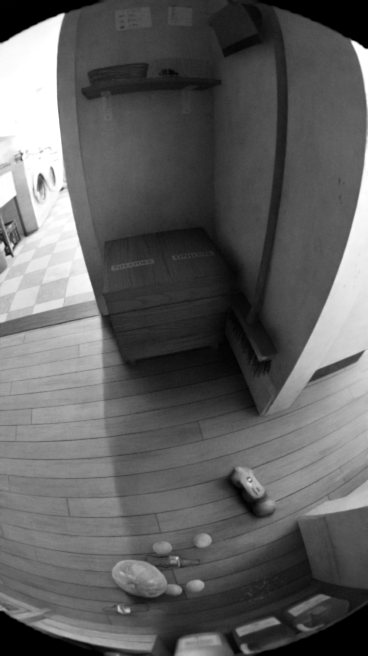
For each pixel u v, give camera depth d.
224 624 0.220
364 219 0.318
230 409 0.931
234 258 0.936
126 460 0.796
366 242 0.360
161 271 0.805
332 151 0.289
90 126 0.625
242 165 0.651
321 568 0.339
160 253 0.890
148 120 0.665
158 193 0.921
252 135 0.523
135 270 0.816
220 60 0.417
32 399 0.955
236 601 0.350
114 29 0.239
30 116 2.572
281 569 0.433
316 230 0.436
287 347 0.669
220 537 0.577
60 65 0.332
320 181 0.364
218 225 1.019
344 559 0.271
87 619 0.227
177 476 0.754
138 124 0.671
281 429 0.852
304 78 0.215
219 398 0.968
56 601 0.271
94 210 0.906
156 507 0.670
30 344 1.181
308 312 0.540
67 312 1.333
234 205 0.807
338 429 0.810
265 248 0.552
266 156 0.509
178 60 0.450
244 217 0.759
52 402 0.952
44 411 0.919
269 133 0.447
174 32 0.308
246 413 0.915
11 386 0.995
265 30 0.143
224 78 0.475
